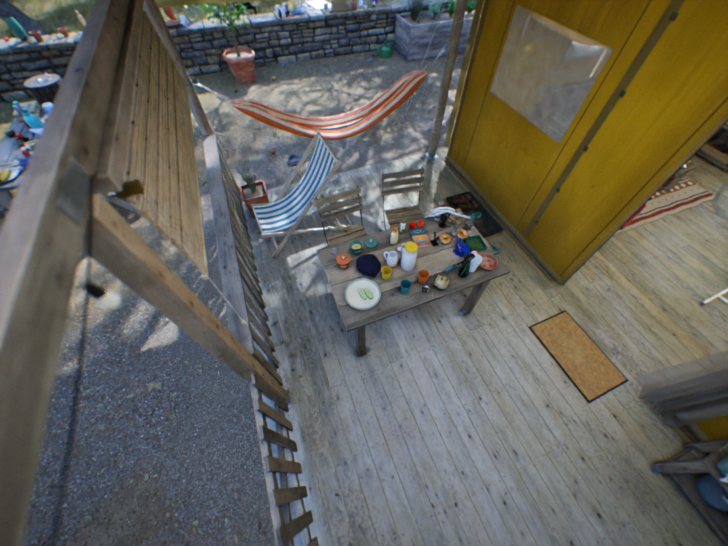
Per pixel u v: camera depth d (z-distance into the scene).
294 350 2.674
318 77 5.847
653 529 2.004
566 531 1.991
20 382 0.426
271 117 3.039
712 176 4.241
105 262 0.798
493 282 3.133
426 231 2.518
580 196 2.600
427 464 2.194
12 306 0.450
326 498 2.070
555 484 2.138
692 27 1.682
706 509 1.990
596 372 2.594
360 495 2.082
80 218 0.661
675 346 2.757
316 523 1.992
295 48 6.089
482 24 3.017
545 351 2.708
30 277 0.495
